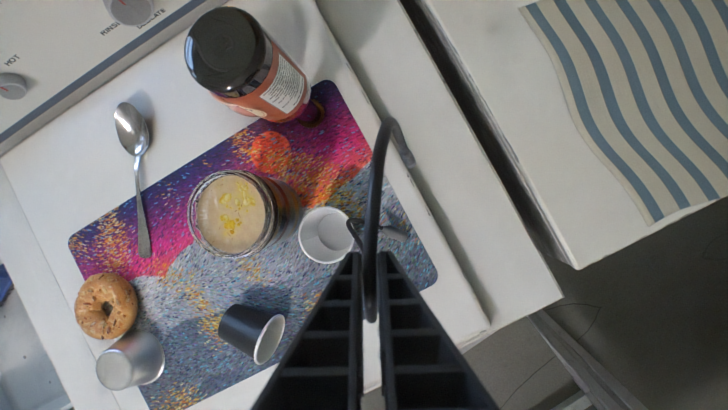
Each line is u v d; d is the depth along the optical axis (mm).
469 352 1429
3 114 557
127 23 499
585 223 498
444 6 514
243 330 483
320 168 517
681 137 479
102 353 515
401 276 136
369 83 531
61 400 871
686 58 476
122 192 559
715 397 1319
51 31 490
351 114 510
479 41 510
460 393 109
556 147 500
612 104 489
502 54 506
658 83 481
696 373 1326
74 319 603
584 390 1246
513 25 503
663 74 480
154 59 546
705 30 472
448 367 105
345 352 118
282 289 529
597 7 488
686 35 475
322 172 517
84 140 565
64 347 607
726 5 468
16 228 613
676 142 480
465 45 512
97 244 565
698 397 1327
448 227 522
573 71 494
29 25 473
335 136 514
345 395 109
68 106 593
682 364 1331
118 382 512
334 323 129
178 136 544
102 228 564
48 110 584
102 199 563
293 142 521
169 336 554
